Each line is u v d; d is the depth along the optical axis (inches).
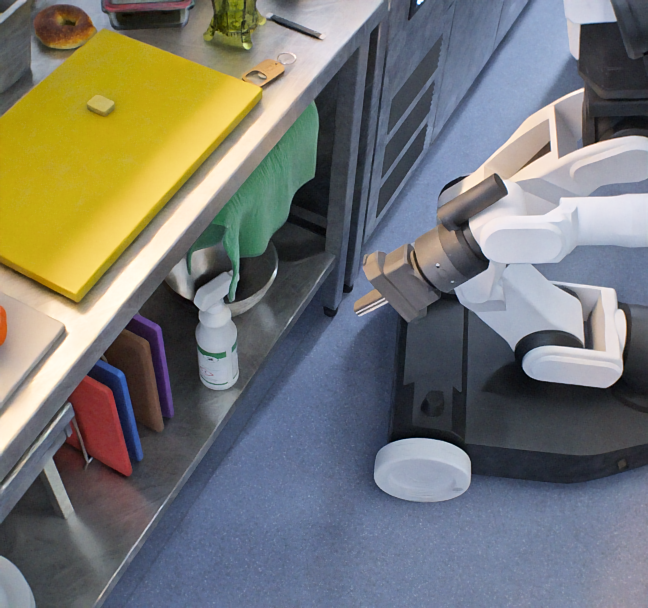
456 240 49.71
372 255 52.74
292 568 74.56
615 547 76.84
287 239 83.31
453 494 76.69
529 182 60.05
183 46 57.99
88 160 50.26
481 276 65.94
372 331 89.16
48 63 56.50
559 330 73.00
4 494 41.73
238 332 77.00
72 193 48.74
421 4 72.84
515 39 118.14
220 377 71.97
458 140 105.83
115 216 47.90
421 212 98.76
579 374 74.05
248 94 54.11
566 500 79.35
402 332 80.41
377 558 75.45
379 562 75.24
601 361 72.88
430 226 97.63
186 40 58.37
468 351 80.16
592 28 48.67
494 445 74.73
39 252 46.22
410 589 73.95
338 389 85.08
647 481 80.77
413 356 78.52
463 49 93.01
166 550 74.88
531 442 75.05
